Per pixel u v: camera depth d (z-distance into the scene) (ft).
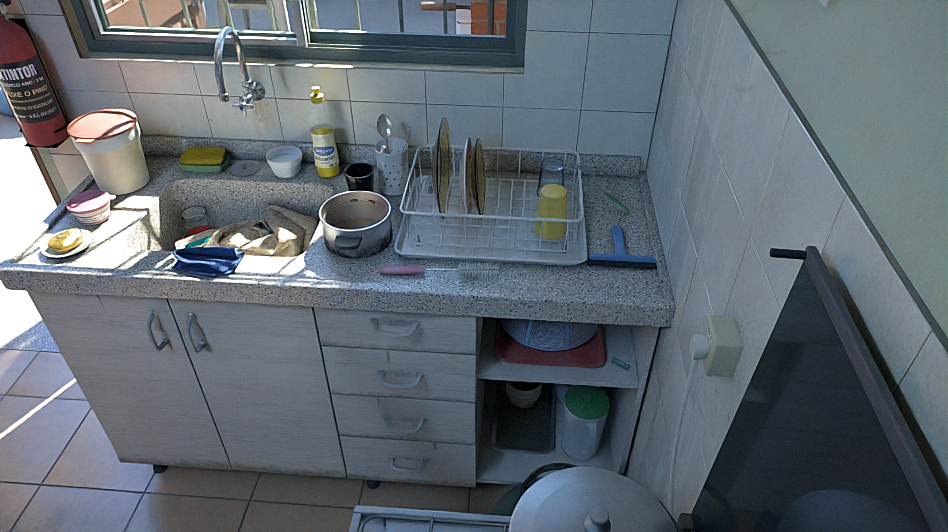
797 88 2.826
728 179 3.602
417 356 5.286
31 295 5.192
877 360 2.036
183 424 6.097
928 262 1.854
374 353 5.303
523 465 6.500
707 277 3.886
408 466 6.237
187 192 5.980
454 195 5.539
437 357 5.276
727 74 3.707
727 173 3.620
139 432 6.229
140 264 4.988
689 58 4.602
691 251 4.273
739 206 3.401
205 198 6.014
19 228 10.217
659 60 5.351
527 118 5.756
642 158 5.912
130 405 5.979
